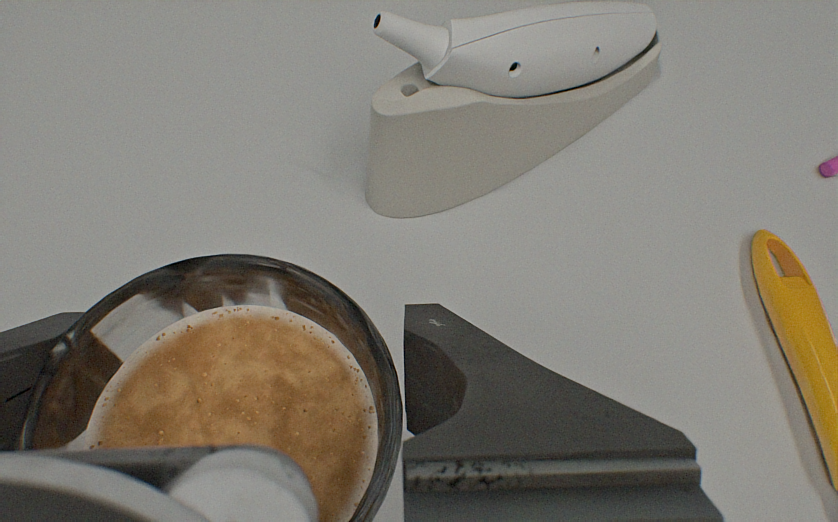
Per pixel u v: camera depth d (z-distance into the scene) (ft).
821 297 0.860
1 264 0.807
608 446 0.306
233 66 0.972
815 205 0.926
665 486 0.289
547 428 0.325
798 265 0.834
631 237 0.883
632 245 0.877
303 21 1.022
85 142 0.895
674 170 0.938
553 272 0.851
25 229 0.830
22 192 0.854
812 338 0.771
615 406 0.348
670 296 0.846
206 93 0.946
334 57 0.992
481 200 0.894
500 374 0.394
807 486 0.748
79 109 0.919
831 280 0.873
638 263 0.865
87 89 0.935
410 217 0.874
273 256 0.835
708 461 0.753
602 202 0.905
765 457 0.760
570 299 0.835
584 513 0.270
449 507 0.276
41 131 0.898
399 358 0.785
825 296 0.861
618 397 0.781
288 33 1.008
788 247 0.850
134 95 0.936
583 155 0.939
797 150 0.969
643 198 0.913
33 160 0.877
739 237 0.894
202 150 0.901
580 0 1.083
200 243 0.837
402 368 0.780
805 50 1.064
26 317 0.778
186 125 0.918
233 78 0.962
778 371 0.809
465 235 0.867
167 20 1.004
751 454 0.760
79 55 0.962
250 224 0.854
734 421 0.777
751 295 0.855
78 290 0.798
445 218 0.877
